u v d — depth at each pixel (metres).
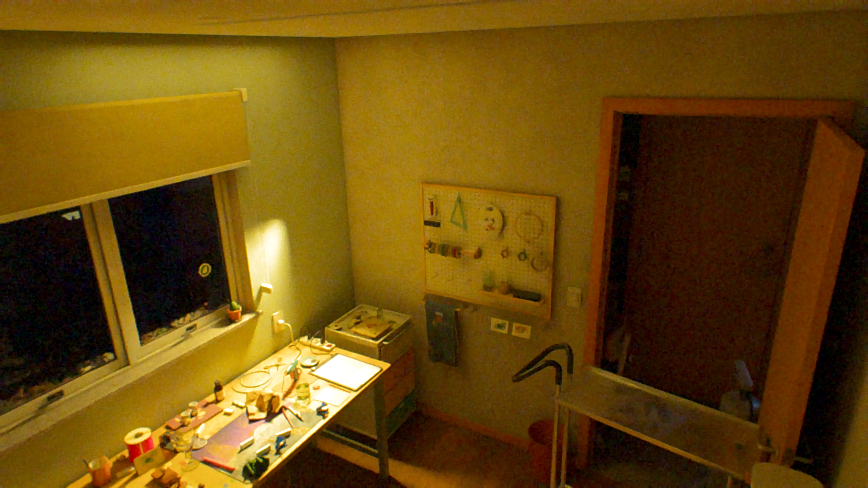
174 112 2.272
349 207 3.499
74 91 1.985
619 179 3.572
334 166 3.334
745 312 3.441
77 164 1.963
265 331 3.007
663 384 3.857
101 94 2.069
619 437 3.413
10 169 1.783
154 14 1.366
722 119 3.195
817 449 2.045
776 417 2.000
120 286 2.332
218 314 2.816
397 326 3.240
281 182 2.960
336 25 2.021
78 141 1.956
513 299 2.929
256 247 2.865
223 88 2.549
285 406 2.597
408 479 3.123
